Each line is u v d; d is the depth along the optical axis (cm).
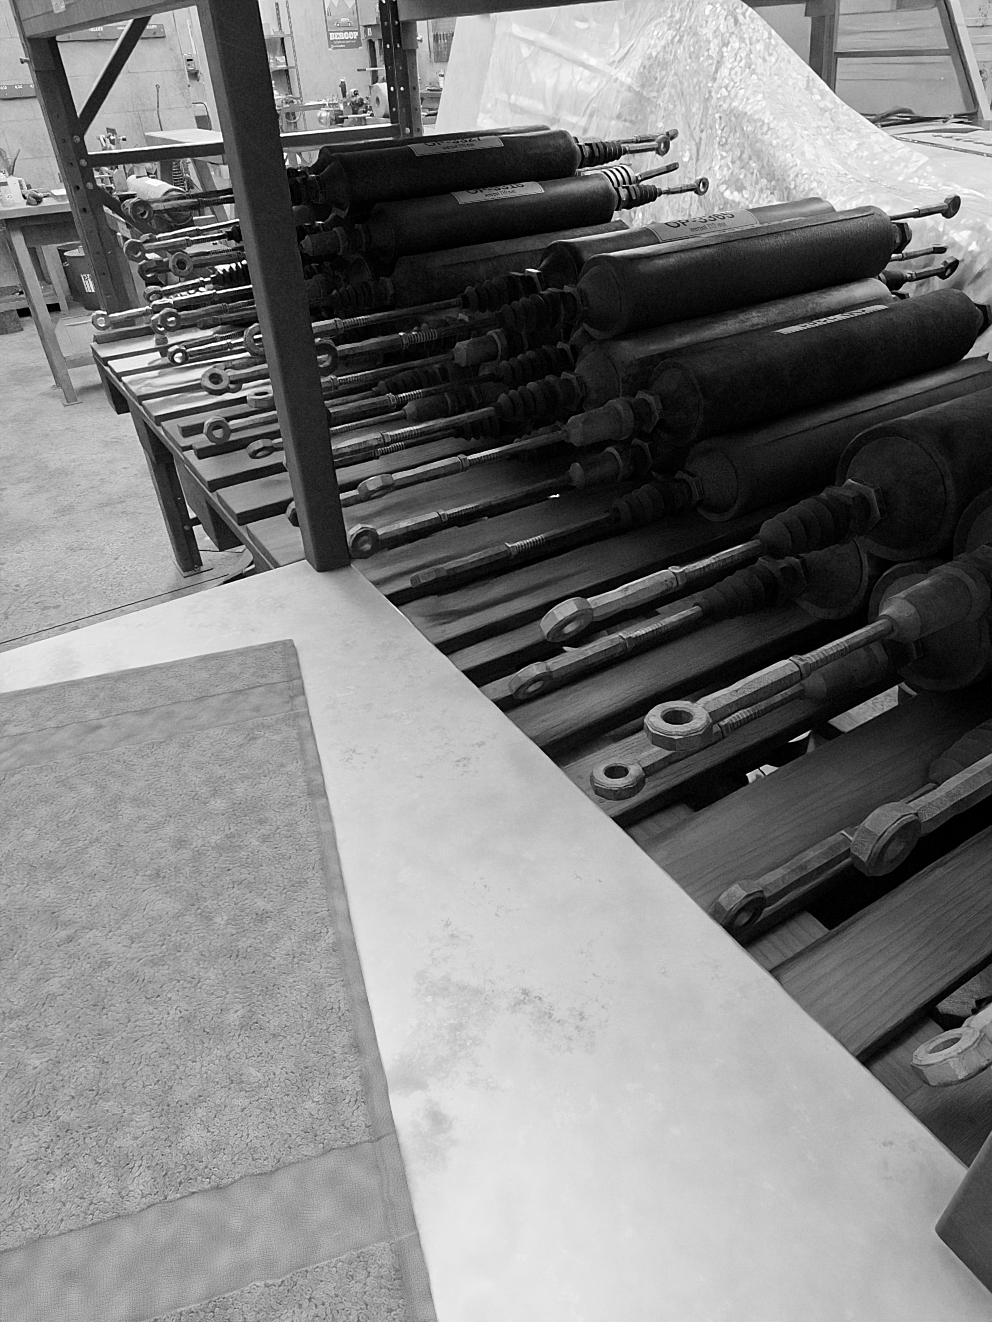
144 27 209.3
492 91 355.1
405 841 46.1
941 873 64.6
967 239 215.4
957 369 124.2
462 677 57.8
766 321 120.8
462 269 167.1
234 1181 32.2
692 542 104.2
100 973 39.8
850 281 134.3
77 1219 31.4
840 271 129.8
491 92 355.6
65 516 319.0
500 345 129.1
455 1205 31.5
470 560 94.6
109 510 321.5
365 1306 28.8
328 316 180.0
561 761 79.8
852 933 60.7
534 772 50.0
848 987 57.3
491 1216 31.2
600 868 44.0
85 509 323.3
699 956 39.5
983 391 81.7
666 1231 30.5
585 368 112.3
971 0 441.0
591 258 114.4
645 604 98.6
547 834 46.0
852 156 251.3
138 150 220.5
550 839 45.7
